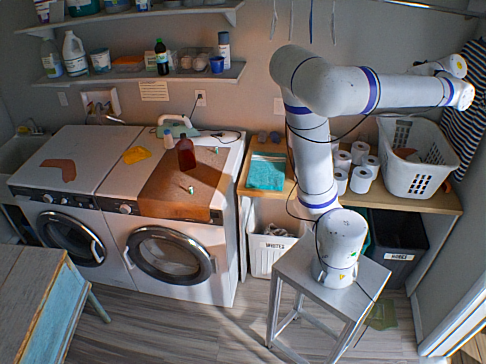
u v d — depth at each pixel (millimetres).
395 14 1447
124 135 2019
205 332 1979
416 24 1452
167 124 1947
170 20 1693
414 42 1517
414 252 1839
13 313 1242
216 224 1555
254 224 2286
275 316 1612
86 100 2106
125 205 1574
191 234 1650
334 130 1981
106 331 1968
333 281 1197
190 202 1498
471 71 1333
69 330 1499
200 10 1365
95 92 2011
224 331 1983
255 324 2016
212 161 1748
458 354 1702
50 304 1371
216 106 2021
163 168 1712
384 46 1575
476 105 1324
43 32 1710
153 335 1959
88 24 1763
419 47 1528
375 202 1573
